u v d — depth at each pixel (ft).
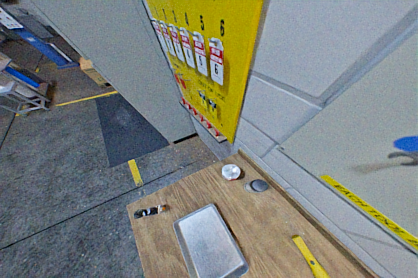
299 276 1.446
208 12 0.939
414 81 0.433
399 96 0.479
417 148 0.521
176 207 1.920
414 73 0.424
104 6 1.814
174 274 1.469
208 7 0.911
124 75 2.656
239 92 1.231
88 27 1.903
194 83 2.093
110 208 4.312
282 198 1.982
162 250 1.606
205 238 1.668
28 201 4.492
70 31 1.855
